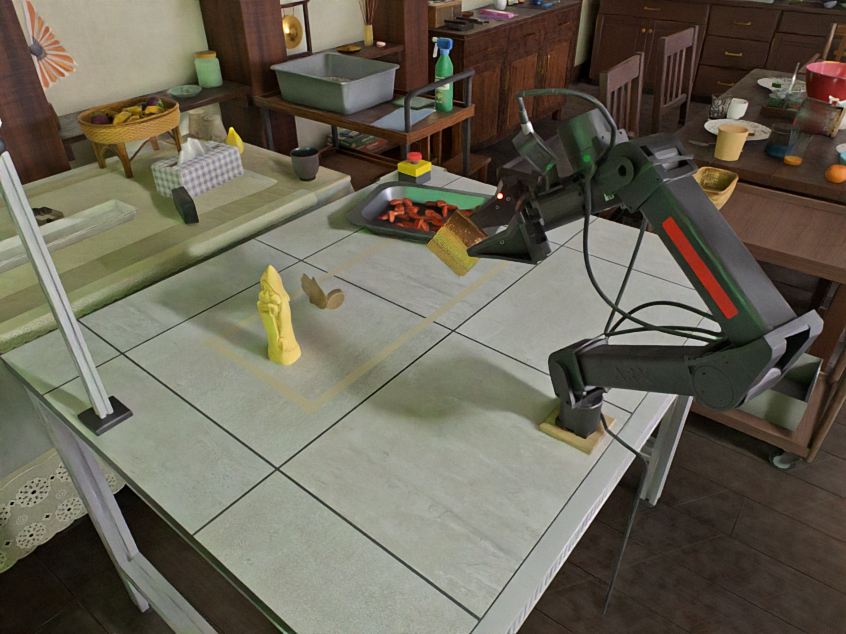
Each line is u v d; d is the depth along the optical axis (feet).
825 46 11.200
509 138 14.750
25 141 6.491
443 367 3.522
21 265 5.066
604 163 2.333
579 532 2.729
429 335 3.774
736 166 6.812
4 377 4.389
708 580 5.362
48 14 7.053
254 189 6.325
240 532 2.625
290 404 3.274
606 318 3.917
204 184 6.237
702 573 5.407
